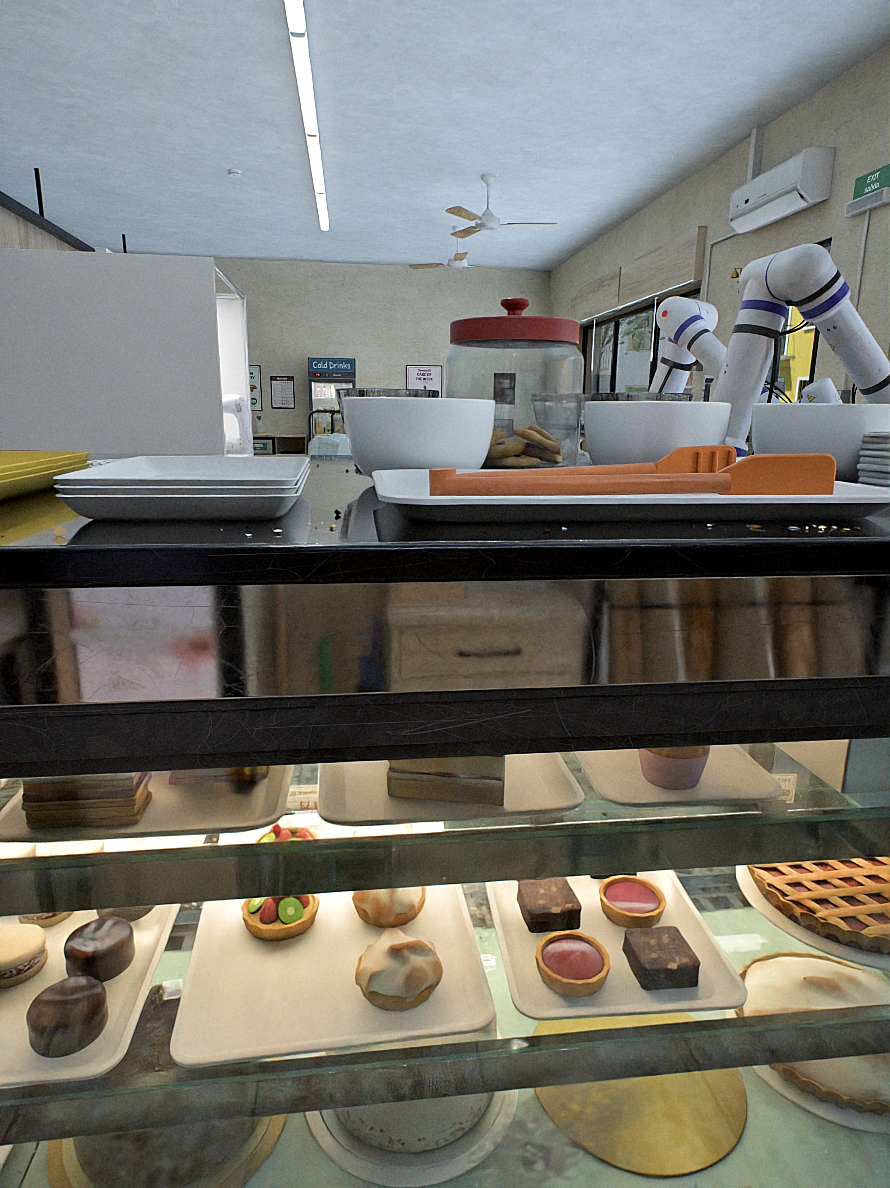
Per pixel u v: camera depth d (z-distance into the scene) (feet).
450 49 13.750
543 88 15.362
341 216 25.884
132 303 8.377
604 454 2.200
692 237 20.439
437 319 35.465
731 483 1.534
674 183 21.674
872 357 6.834
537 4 12.199
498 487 1.534
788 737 1.408
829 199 15.040
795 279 6.571
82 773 1.252
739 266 18.497
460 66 14.423
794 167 15.082
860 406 2.076
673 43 13.443
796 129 16.106
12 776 1.238
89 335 8.395
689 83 15.067
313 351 35.107
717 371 8.966
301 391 35.462
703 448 1.856
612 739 1.362
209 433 8.813
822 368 15.329
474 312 35.602
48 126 17.925
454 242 29.706
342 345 35.205
